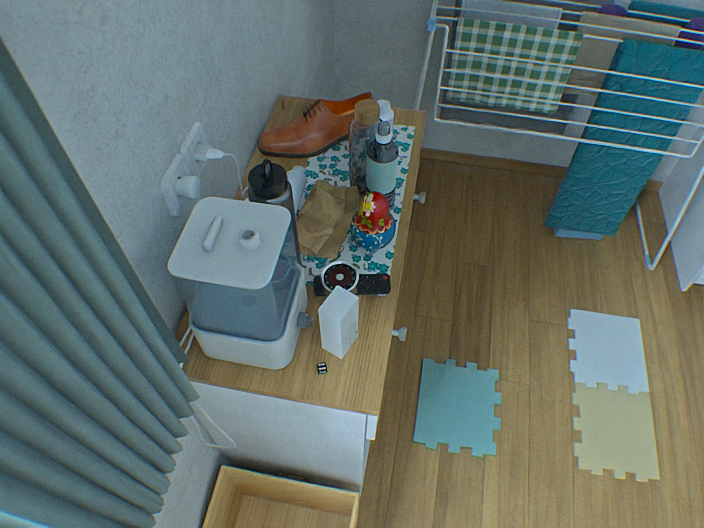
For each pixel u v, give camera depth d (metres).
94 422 0.498
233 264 0.728
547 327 1.862
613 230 1.948
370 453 1.602
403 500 1.518
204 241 0.733
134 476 0.589
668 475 1.540
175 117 0.836
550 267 2.021
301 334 0.952
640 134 1.583
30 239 0.357
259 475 1.278
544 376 1.749
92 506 0.509
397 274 1.031
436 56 1.977
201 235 0.759
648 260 2.017
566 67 1.479
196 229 0.766
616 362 1.765
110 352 0.501
